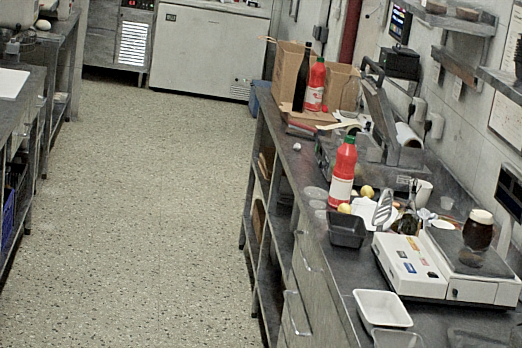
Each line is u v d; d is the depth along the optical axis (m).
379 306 2.282
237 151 6.580
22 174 4.166
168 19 7.643
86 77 7.917
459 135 3.350
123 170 5.703
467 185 3.210
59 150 5.842
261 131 4.624
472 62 3.286
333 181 2.979
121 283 4.164
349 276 2.463
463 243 2.544
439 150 3.563
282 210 3.973
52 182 5.253
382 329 2.070
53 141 5.999
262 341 3.886
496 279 2.363
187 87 7.863
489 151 3.034
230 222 5.187
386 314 2.267
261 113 4.593
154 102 7.501
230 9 7.682
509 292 2.378
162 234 4.825
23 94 3.702
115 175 5.584
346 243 2.654
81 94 7.320
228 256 4.710
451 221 3.082
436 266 2.448
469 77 3.184
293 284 3.058
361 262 2.576
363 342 2.098
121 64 7.723
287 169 3.362
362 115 4.158
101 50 7.661
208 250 4.736
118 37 7.644
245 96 7.952
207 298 4.190
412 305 2.351
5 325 3.571
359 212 2.952
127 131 6.547
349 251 2.642
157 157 6.091
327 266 2.512
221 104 7.862
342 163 2.944
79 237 4.571
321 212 2.926
